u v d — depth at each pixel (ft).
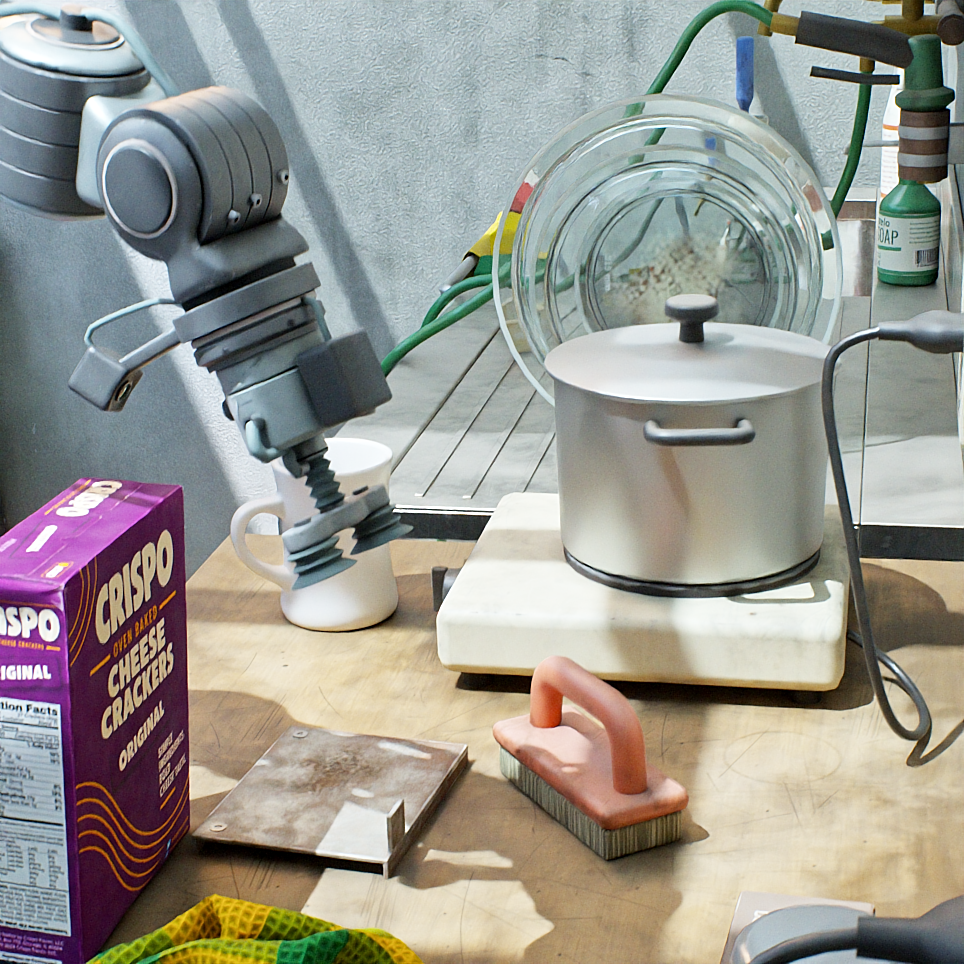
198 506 11.626
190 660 4.667
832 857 3.706
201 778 4.091
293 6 10.612
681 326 4.485
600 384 4.319
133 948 3.145
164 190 2.894
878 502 5.563
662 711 4.325
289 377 2.975
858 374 6.852
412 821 3.805
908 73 6.830
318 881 3.681
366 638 4.759
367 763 4.043
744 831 3.810
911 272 7.968
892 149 9.358
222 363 2.982
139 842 3.567
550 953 3.425
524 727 4.009
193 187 2.891
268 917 3.179
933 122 6.825
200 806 3.975
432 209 10.805
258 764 4.054
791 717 4.277
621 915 3.535
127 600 3.442
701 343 4.474
